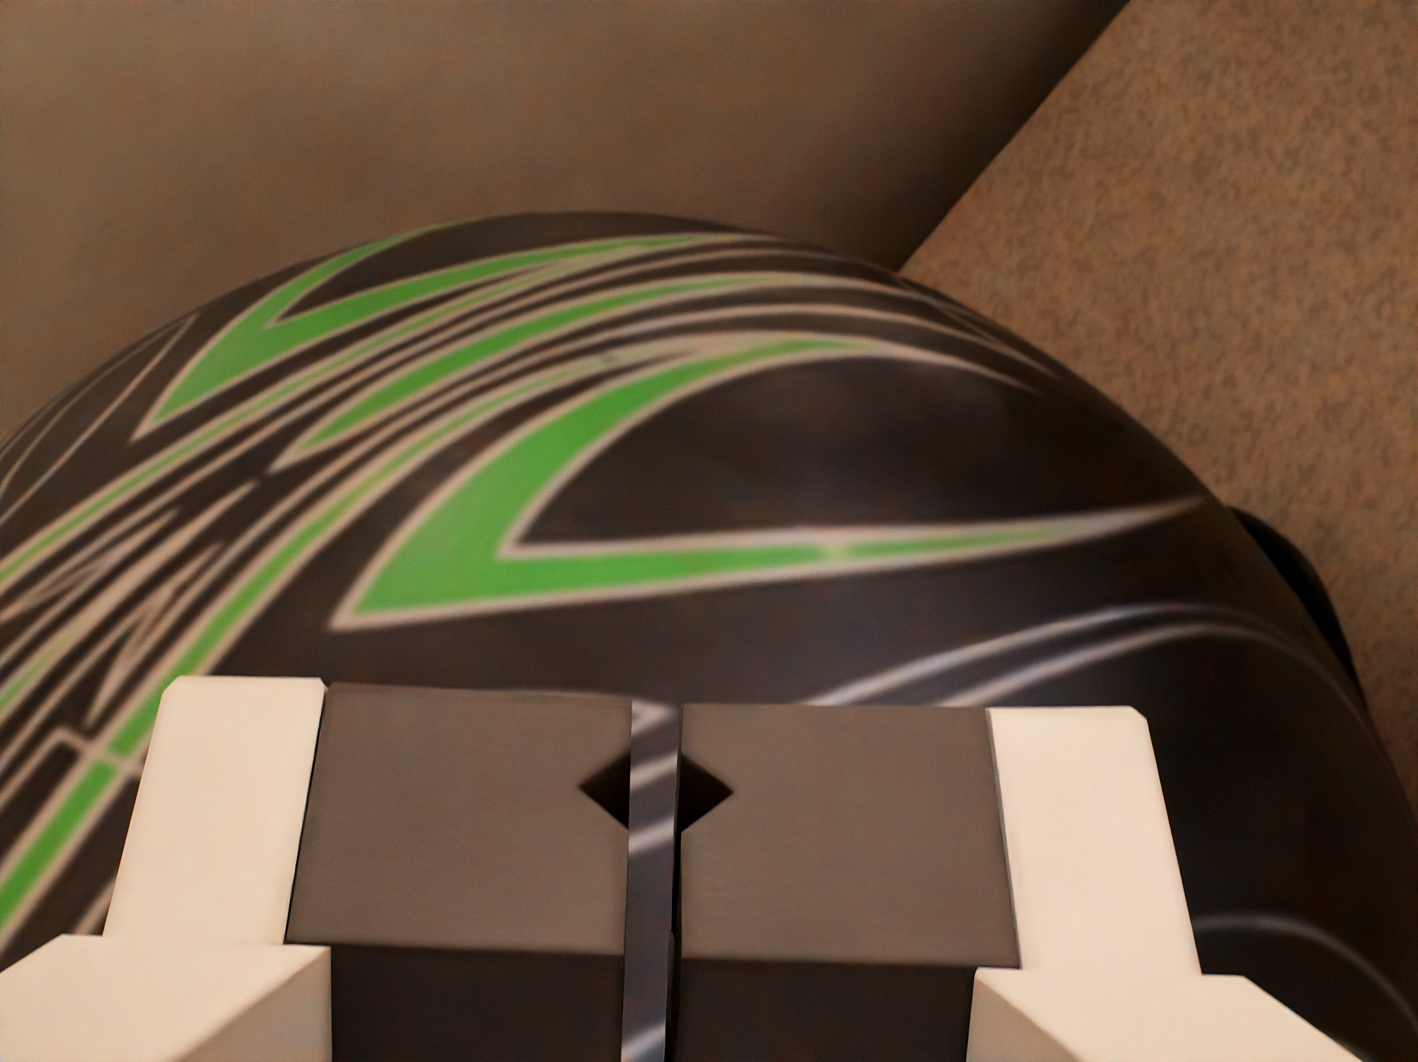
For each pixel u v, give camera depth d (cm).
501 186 75.9
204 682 11.3
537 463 49.6
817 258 55.8
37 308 72.8
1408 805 59.5
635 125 76.4
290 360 52.4
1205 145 72.9
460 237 55.4
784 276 54.2
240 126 72.1
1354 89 70.7
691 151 77.5
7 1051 9.4
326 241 74.9
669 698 47.5
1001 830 10.8
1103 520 52.3
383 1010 10.2
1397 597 66.3
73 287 72.9
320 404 51.2
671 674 47.7
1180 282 72.2
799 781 11.0
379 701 11.3
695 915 10.3
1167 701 51.0
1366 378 68.4
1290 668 54.4
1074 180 75.0
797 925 10.3
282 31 71.1
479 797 10.8
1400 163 69.4
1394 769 59.8
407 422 50.5
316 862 10.4
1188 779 50.7
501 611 48.1
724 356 51.6
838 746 11.2
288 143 72.9
